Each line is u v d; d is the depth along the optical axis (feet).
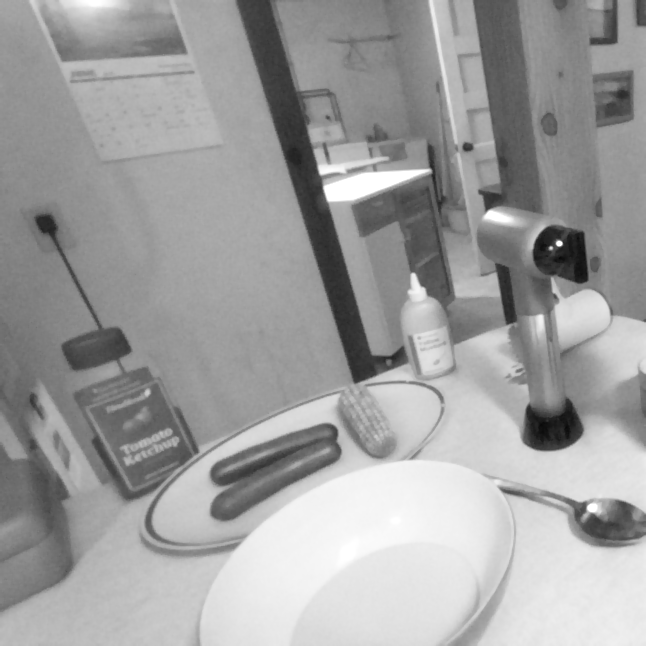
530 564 1.741
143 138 4.802
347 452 2.340
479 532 1.666
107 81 4.562
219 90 5.060
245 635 1.394
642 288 9.405
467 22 11.758
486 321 11.145
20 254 4.540
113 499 2.240
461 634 1.194
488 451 2.284
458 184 18.545
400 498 1.771
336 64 17.841
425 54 17.293
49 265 4.669
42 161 4.470
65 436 4.570
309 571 1.625
